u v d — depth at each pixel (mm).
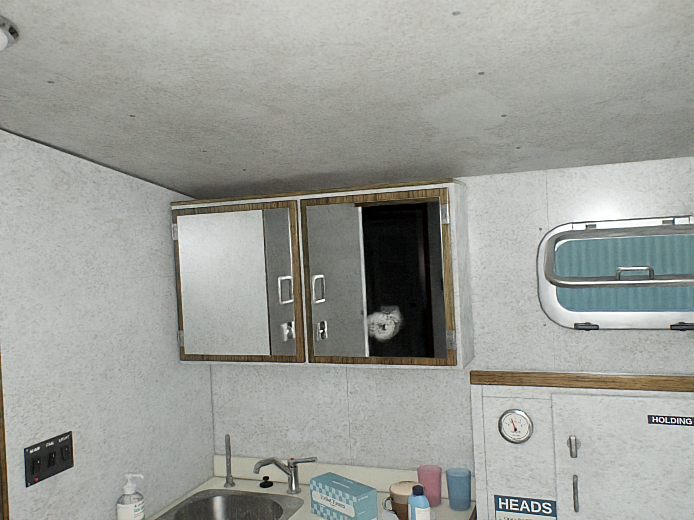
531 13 930
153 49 1043
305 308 1864
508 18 944
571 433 1563
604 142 1544
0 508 1435
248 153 1655
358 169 1793
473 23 958
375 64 1107
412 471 1932
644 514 1513
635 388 1521
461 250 1754
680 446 1480
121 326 1794
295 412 2079
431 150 1616
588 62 1104
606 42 1028
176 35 992
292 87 1212
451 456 1900
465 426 1881
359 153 1647
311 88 1217
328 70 1132
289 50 1048
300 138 1529
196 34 989
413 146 1585
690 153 1621
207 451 2155
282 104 1304
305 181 1927
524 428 1613
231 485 2074
